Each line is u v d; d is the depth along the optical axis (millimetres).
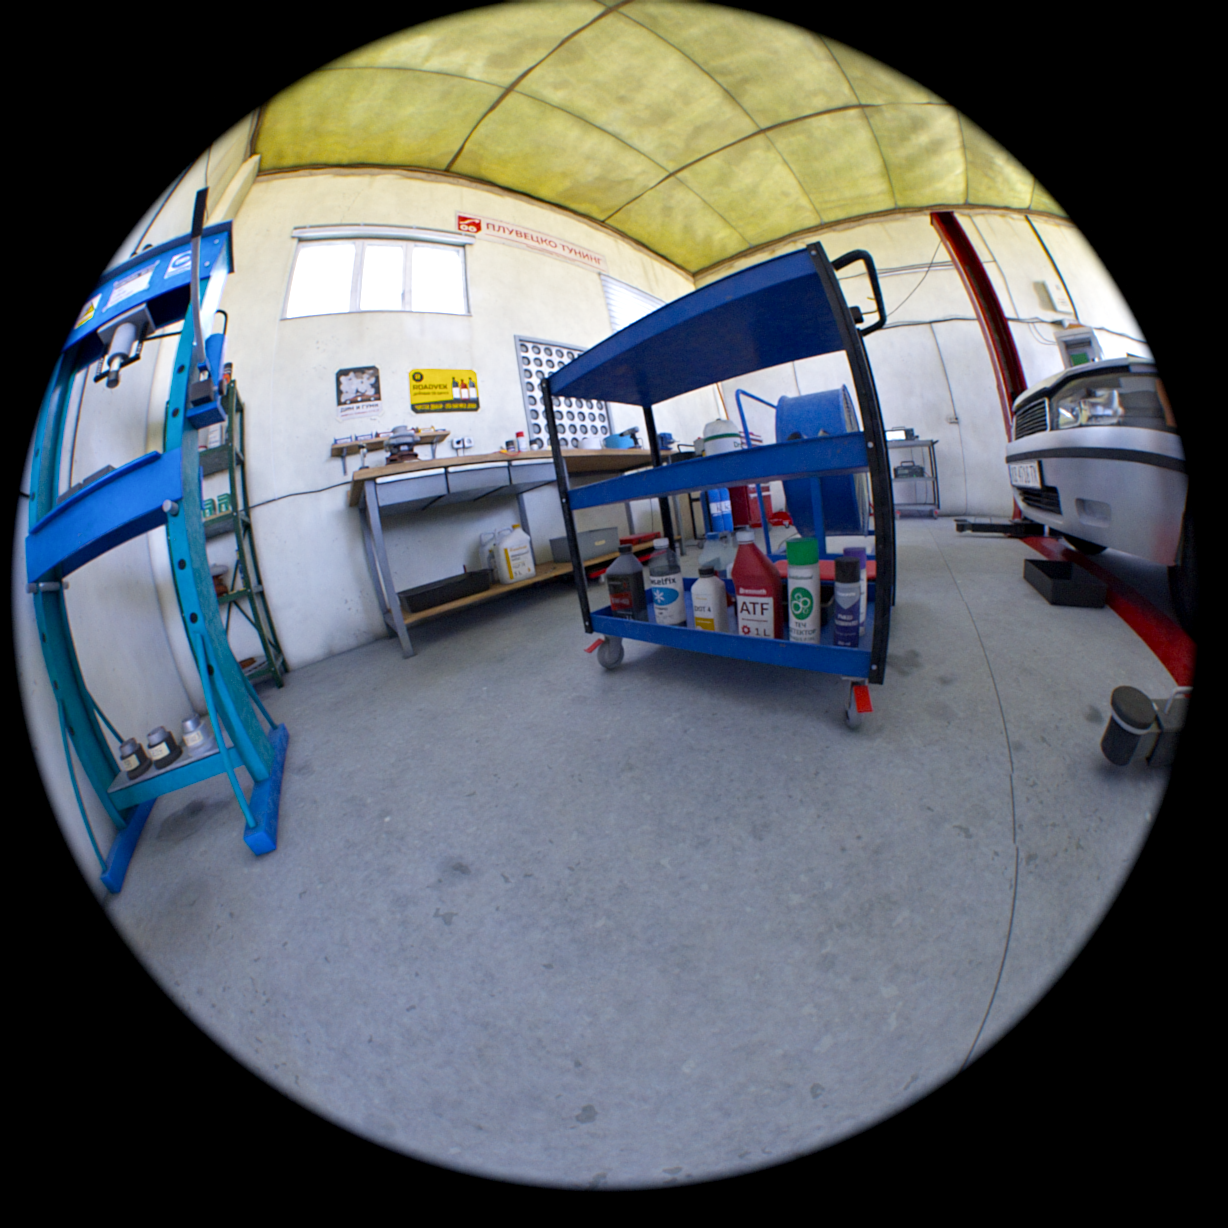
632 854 410
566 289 2615
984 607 766
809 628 615
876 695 604
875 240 2040
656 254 3467
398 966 217
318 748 732
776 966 199
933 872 212
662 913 308
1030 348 1203
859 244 2230
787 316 508
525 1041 147
